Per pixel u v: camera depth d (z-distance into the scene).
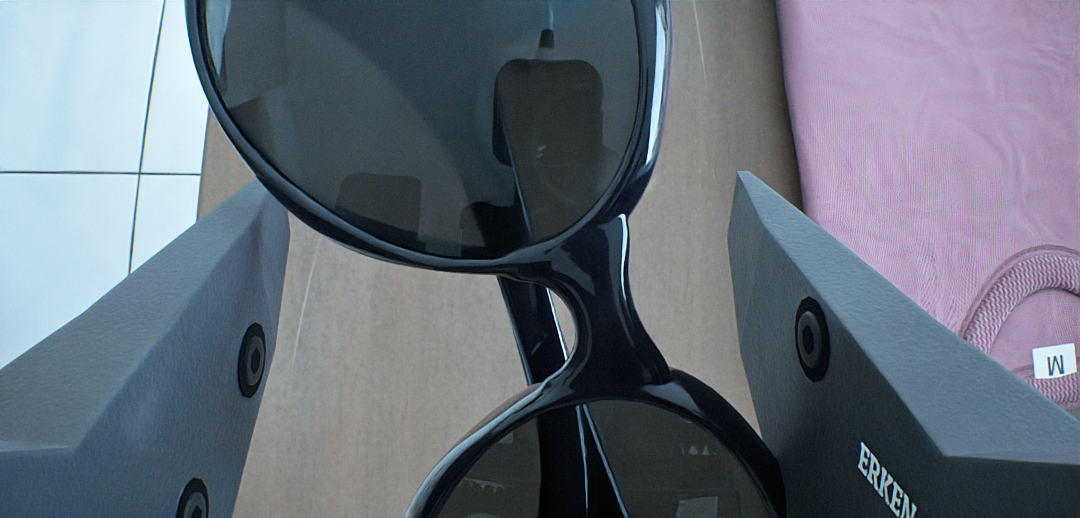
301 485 0.421
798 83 0.439
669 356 0.434
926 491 0.078
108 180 1.186
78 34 1.215
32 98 1.201
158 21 1.219
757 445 0.110
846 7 0.444
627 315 0.106
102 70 1.208
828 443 0.098
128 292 0.095
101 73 1.207
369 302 0.434
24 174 1.185
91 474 0.076
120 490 0.082
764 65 0.455
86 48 1.212
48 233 1.174
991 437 0.077
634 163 0.104
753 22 0.458
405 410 0.427
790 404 0.107
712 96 0.452
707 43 0.456
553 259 0.106
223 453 0.106
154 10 1.222
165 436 0.091
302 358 0.430
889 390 0.084
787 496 0.110
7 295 1.161
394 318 0.433
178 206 1.183
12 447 0.067
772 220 0.112
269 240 0.117
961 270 0.433
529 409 0.109
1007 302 0.432
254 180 0.119
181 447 0.095
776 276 0.109
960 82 0.446
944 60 0.447
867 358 0.088
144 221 1.179
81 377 0.082
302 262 0.436
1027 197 0.440
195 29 0.111
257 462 0.422
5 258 1.168
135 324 0.090
